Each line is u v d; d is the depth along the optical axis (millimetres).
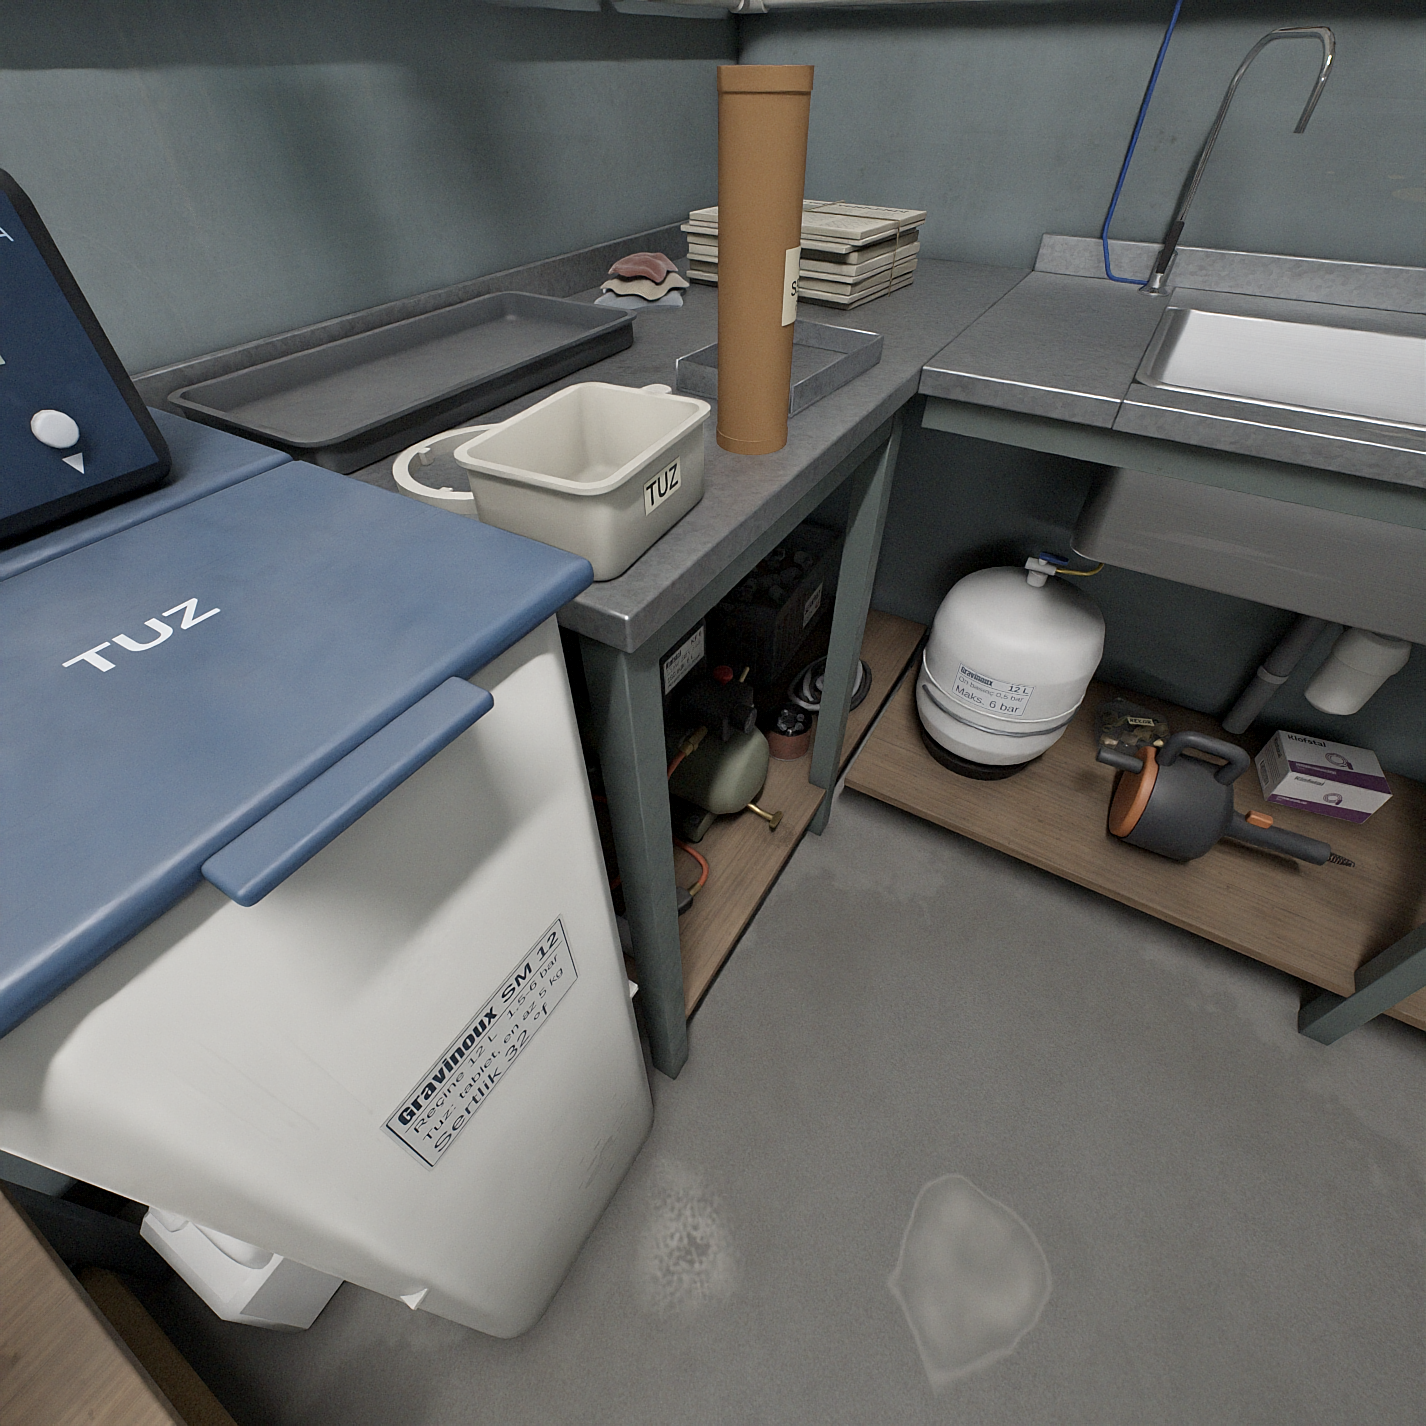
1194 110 918
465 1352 814
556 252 969
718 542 496
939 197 1120
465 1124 480
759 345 538
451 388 624
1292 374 913
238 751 263
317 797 254
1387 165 861
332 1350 816
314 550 371
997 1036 1074
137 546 375
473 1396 787
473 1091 473
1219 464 690
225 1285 709
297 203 675
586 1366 805
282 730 272
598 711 516
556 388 722
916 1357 809
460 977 409
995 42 978
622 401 524
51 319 347
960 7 975
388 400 689
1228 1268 866
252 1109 303
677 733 1074
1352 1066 1039
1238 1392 786
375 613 328
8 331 335
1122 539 824
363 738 276
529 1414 776
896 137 1102
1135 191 995
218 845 238
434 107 755
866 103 1096
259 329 687
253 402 675
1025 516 1354
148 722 275
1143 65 918
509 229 891
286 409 673
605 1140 793
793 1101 1009
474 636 316
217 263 638
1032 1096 1012
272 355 693
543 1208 691
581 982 568
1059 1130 979
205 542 378
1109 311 929
